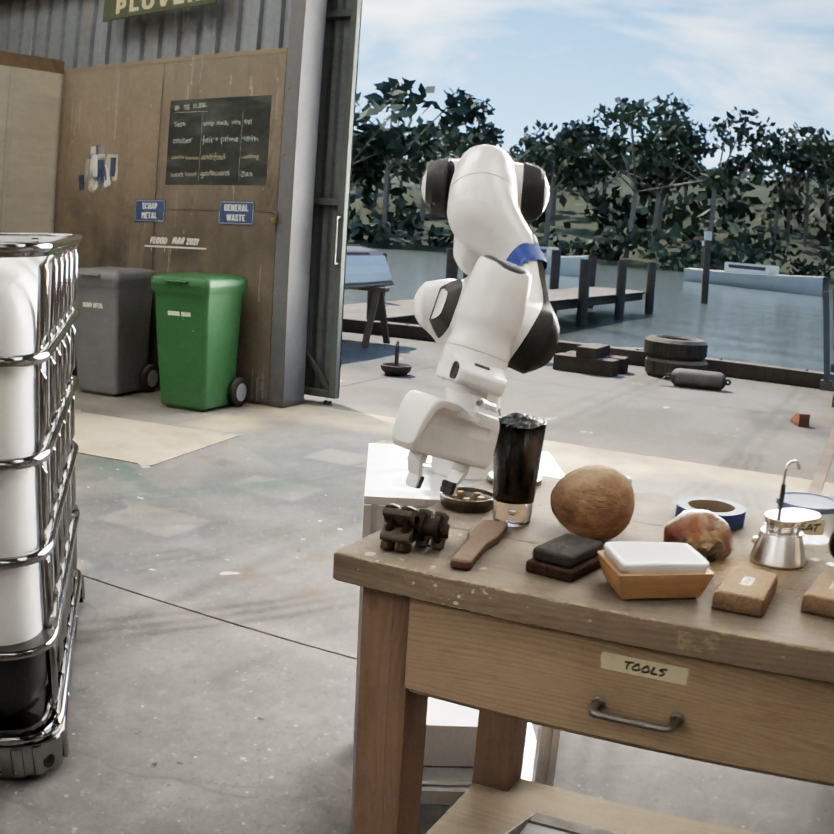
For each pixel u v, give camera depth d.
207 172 6.822
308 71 6.469
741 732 1.103
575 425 6.790
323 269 7.002
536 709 1.219
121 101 7.114
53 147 7.414
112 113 7.167
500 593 1.207
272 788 2.140
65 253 2.500
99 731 2.308
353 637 3.047
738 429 7.001
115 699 2.488
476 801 1.763
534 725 2.528
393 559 1.292
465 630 1.250
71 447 2.959
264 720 2.464
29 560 1.975
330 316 7.024
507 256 1.529
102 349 6.730
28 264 2.228
